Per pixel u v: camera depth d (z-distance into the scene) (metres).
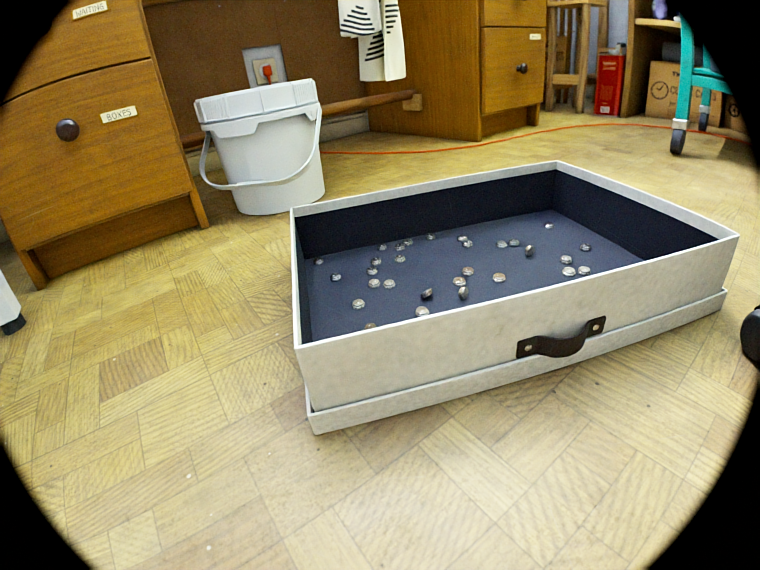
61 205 0.550
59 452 0.278
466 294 0.399
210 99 0.623
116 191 0.595
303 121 0.701
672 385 0.265
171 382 0.348
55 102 0.490
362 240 0.543
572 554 0.180
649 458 0.219
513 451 0.245
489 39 0.957
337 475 0.247
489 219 0.572
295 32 1.228
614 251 0.447
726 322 0.311
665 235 0.381
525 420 0.265
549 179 0.559
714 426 0.224
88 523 0.220
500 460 0.240
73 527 0.215
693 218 0.339
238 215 0.776
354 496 0.232
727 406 0.234
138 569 0.194
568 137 1.057
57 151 0.518
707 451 0.209
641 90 1.293
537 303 0.265
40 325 0.476
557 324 0.282
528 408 0.274
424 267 0.473
